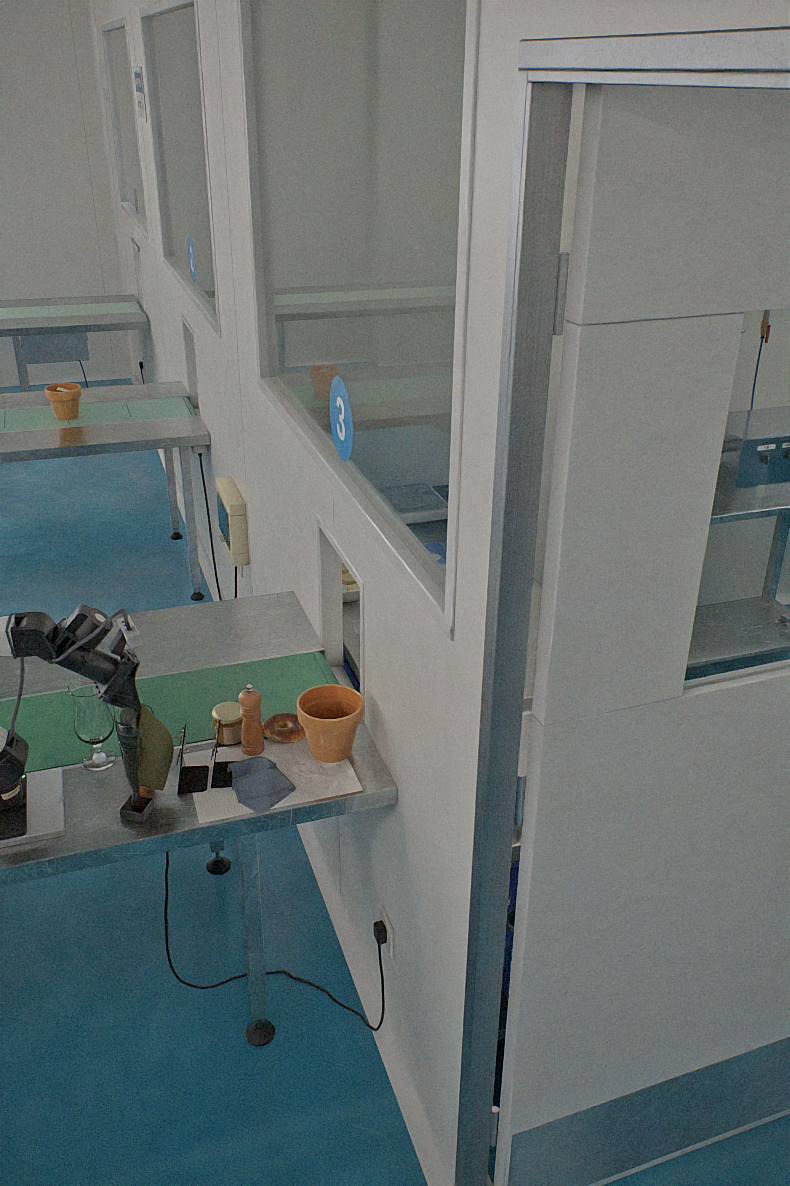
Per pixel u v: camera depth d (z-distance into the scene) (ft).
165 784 6.945
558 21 3.567
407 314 11.253
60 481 18.882
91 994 8.492
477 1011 5.980
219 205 10.547
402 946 7.423
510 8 3.892
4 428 13.664
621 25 3.206
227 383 11.652
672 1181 7.146
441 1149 7.137
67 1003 8.411
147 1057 7.964
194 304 13.372
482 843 5.413
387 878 7.580
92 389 15.365
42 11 21.528
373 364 11.376
